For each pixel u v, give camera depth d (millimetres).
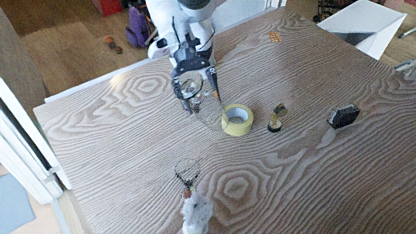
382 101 1227
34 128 1470
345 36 2373
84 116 1145
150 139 1080
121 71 1321
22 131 1700
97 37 2994
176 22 763
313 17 3241
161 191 949
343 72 1340
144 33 2772
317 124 1142
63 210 1842
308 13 3362
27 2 3363
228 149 1058
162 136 1089
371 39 1882
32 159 1584
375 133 1120
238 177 986
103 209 909
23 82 1604
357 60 1396
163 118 1146
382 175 1006
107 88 1246
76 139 1074
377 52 2159
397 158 1051
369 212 922
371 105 1212
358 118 1166
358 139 1100
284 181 981
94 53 2830
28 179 1658
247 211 912
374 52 2108
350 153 1059
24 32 3009
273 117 1061
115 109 1171
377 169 1020
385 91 1265
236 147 1064
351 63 1381
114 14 3273
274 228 882
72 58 2775
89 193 942
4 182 1954
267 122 1143
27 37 2959
